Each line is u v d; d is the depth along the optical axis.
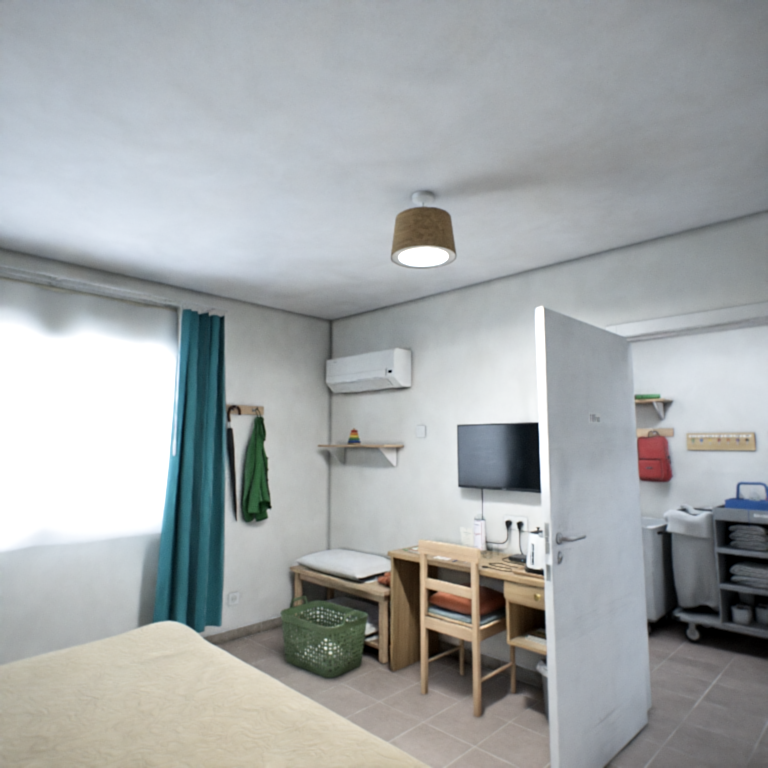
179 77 1.661
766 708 2.933
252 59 1.583
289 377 4.509
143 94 1.742
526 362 3.452
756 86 1.699
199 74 1.648
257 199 2.486
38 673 1.959
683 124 1.900
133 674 1.980
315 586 4.522
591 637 2.402
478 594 2.917
